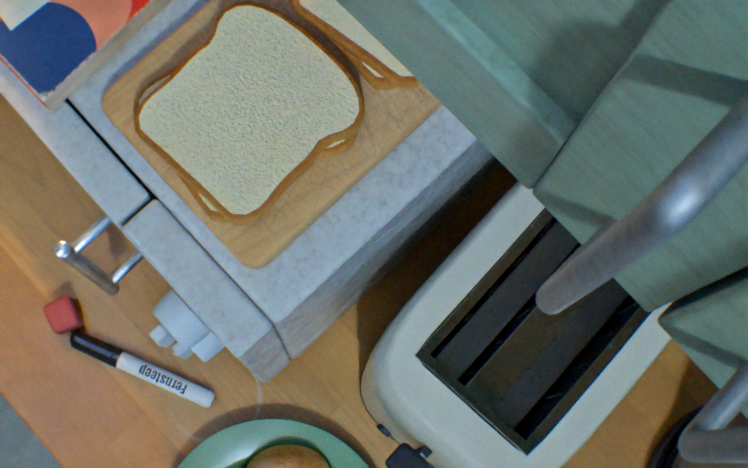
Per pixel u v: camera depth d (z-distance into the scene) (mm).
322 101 628
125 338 908
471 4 322
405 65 389
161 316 702
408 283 925
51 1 661
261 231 638
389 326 757
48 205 931
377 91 658
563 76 308
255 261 634
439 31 336
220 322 646
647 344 728
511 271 897
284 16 639
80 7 661
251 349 654
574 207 357
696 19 212
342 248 655
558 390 771
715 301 315
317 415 900
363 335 915
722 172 204
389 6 355
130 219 671
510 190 764
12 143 941
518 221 744
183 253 654
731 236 274
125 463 886
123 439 890
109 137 666
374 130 652
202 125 623
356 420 900
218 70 630
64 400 896
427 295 731
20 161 938
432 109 659
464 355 794
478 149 720
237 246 635
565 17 279
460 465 720
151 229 656
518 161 369
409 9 343
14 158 939
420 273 927
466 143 672
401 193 663
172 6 685
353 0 380
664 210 205
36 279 917
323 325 851
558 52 298
